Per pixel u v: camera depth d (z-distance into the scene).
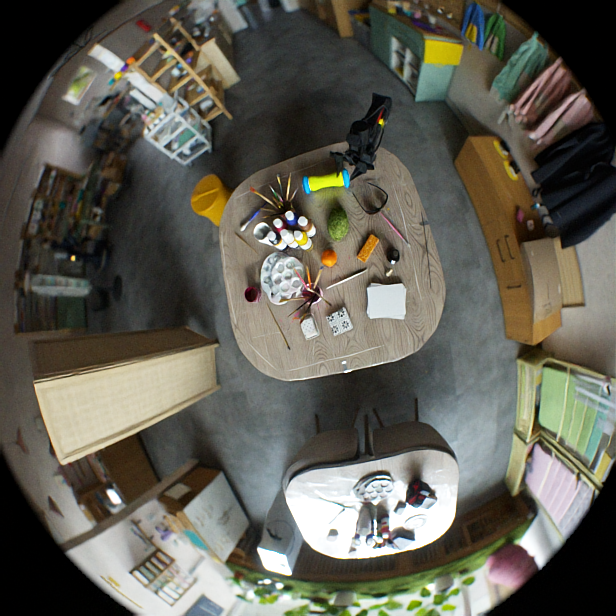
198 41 1.231
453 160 1.430
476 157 1.073
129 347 1.108
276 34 1.940
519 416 1.161
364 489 0.863
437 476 0.787
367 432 1.333
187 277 2.048
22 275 1.173
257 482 1.851
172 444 2.167
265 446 1.823
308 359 0.961
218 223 1.876
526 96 0.367
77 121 1.757
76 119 1.666
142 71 0.771
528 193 0.914
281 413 1.784
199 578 0.836
